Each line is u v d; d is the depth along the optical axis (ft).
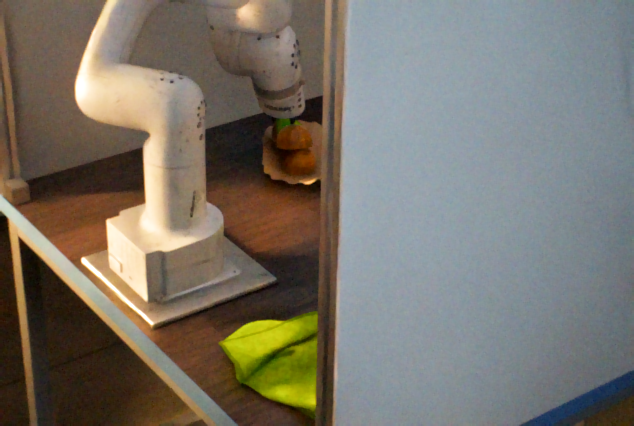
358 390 4.445
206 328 5.618
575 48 4.361
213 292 5.801
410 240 4.280
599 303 5.080
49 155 6.705
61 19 6.420
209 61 7.048
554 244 4.751
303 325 5.496
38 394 7.145
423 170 4.175
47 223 6.334
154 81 5.474
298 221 6.398
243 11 6.192
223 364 5.404
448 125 4.156
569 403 5.290
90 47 5.618
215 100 7.181
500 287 4.670
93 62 5.573
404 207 4.196
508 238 4.579
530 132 4.407
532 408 5.113
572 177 4.646
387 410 4.584
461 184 4.312
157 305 5.706
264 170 6.694
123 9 5.706
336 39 3.839
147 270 5.640
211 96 7.154
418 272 4.371
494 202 4.451
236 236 6.267
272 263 6.069
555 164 4.559
